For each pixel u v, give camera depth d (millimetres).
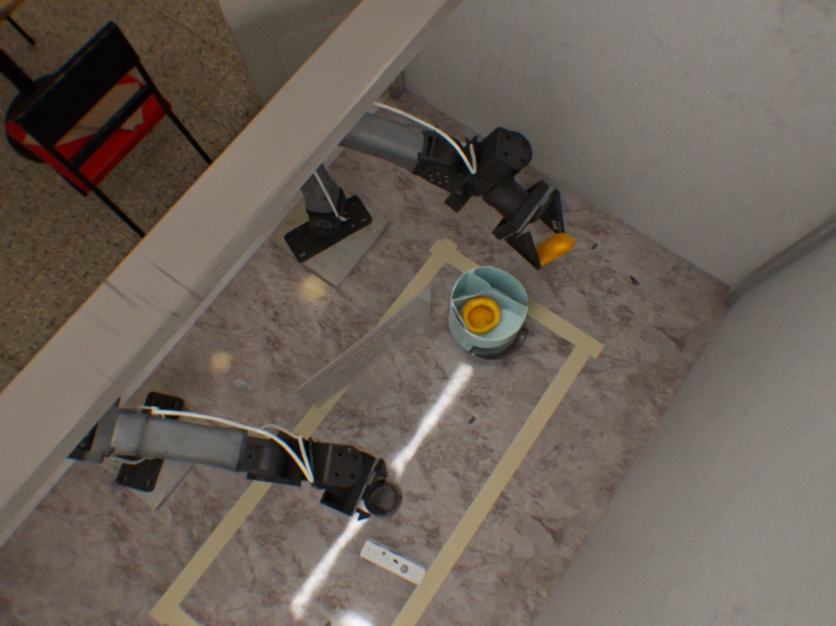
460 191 974
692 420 996
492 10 1033
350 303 1277
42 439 246
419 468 1173
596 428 1183
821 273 884
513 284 1181
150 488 1154
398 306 1271
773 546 549
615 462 1163
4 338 2233
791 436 651
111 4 2672
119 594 1125
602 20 905
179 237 271
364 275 1294
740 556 590
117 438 769
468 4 1057
